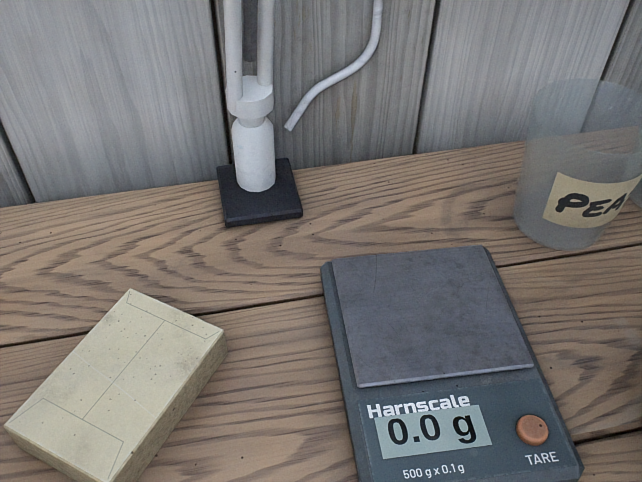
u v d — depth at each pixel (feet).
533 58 1.451
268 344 1.116
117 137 1.369
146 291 1.194
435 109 1.498
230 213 1.302
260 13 1.099
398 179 1.423
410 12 1.301
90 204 1.355
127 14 1.181
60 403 0.952
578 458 0.926
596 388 1.063
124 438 0.914
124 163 1.422
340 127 1.477
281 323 1.147
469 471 0.902
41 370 1.074
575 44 1.447
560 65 1.482
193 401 1.033
